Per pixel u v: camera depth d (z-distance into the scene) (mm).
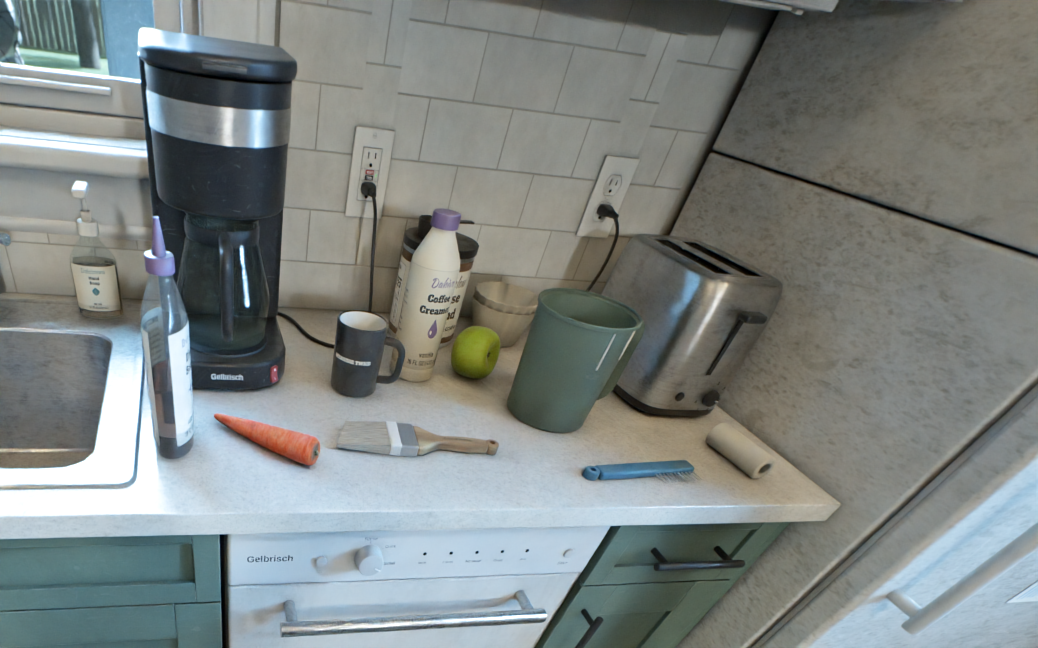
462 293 955
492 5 801
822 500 788
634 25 841
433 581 833
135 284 990
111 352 860
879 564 755
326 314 1057
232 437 735
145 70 615
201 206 650
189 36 681
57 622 760
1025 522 700
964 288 658
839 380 790
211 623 812
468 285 1081
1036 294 602
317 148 889
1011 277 620
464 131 903
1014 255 617
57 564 696
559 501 715
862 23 742
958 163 657
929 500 699
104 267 875
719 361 846
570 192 991
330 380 875
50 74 843
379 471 718
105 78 856
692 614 999
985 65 631
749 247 907
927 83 681
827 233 796
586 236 1044
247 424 716
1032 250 604
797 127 827
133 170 842
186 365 623
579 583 894
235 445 723
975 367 652
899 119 709
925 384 697
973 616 867
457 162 932
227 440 729
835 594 809
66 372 931
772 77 859
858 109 752
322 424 782
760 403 903
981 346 646
